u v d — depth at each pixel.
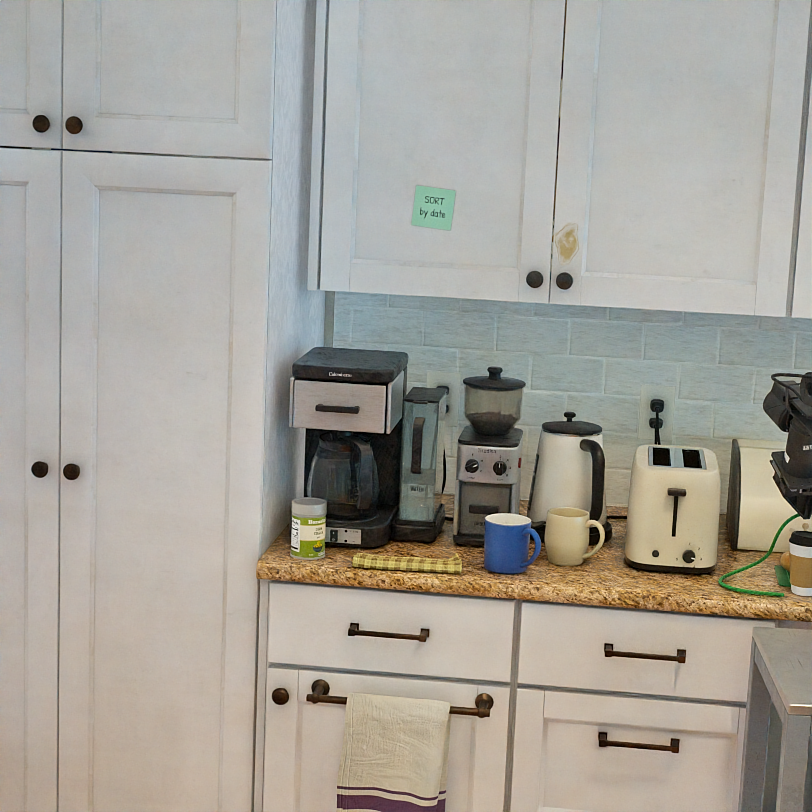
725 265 3.244
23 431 3.190
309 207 3.431
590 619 3.072
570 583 3.069
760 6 3.156
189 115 3.049
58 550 3.217
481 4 3.220
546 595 3.058
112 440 3.170
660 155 3.225
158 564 3.200
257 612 3.188
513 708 3.141
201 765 3.258
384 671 3.139
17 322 3.155
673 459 3.228
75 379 3.153
